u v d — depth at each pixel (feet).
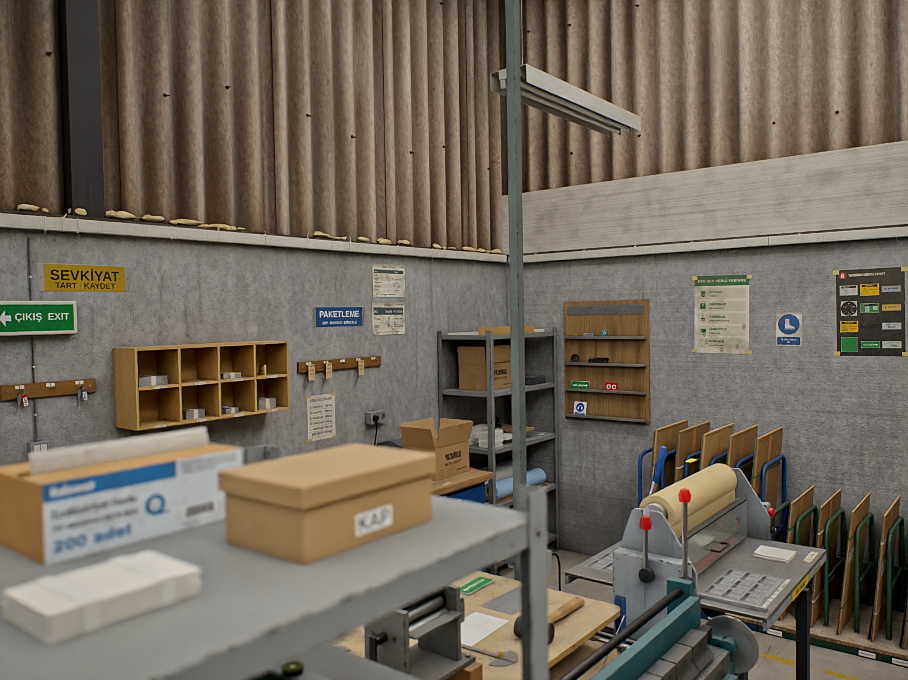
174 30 12.003
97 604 1.773
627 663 5.298
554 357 18.025
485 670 6.026
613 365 17.068
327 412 14.269
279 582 2.056
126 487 2.432
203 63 12.405
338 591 1.981
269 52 13.428
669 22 16.305
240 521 2.375
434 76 17.051
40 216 10.042
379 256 15.368
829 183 14.288
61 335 10.383
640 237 16.721
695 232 15.941
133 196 11.303
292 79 13.865
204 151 12.385
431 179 17.082
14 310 9.756
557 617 6.855
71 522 2.294
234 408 12.095
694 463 15.189
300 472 2.380
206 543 2.425
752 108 15.291
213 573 2.138
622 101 17.062
